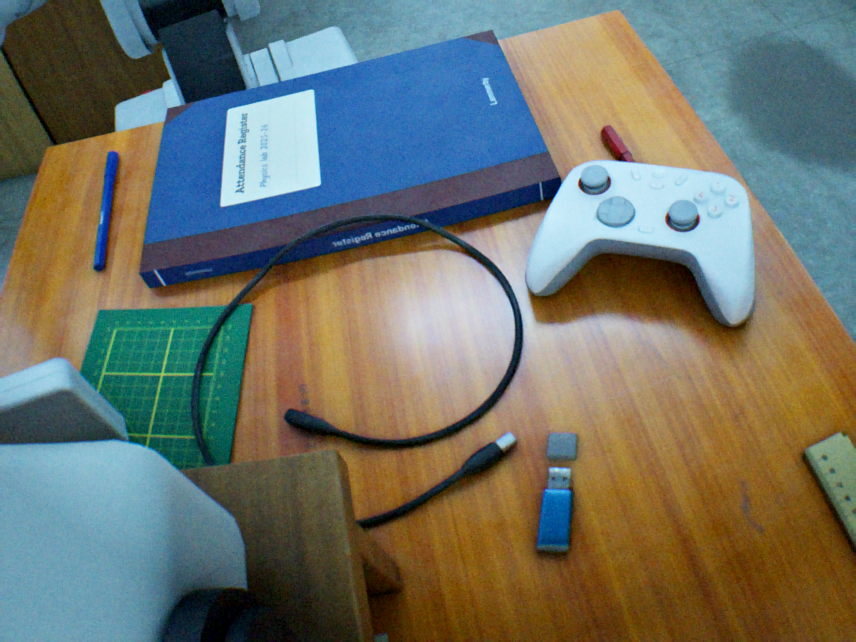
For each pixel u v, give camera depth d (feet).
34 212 1.975
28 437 1.124
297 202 1.792
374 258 1.680
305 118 2.081
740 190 1.465
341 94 2.151
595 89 2.073
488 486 1.147
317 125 2.045
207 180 1.911
